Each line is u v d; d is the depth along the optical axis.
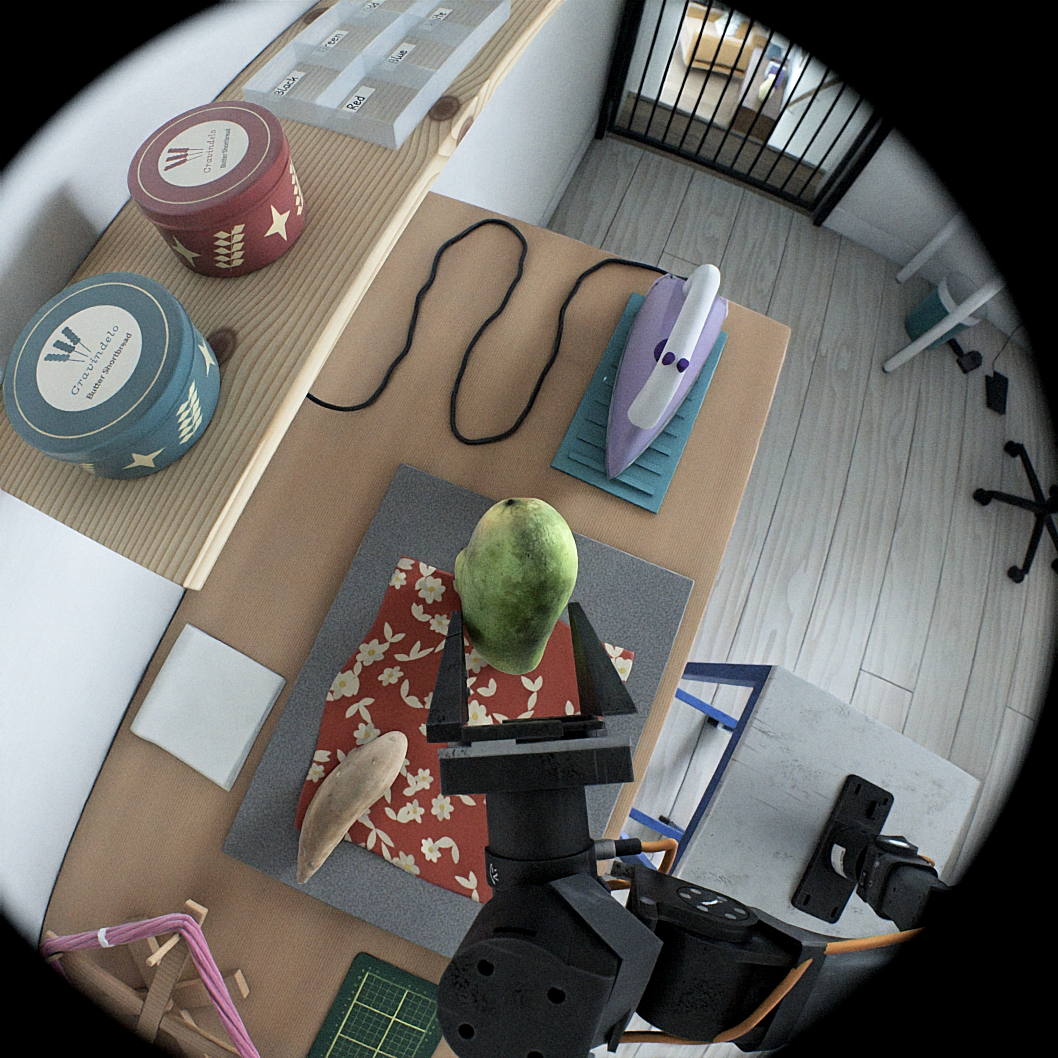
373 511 0.661
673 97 5.125
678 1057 1.262
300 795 0.578
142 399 0.250
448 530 0.643
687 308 0.557
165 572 0.282
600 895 0.226
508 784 0.259
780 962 0.207
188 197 0.265
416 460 0.675
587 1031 0.168
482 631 0.333
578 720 0.308
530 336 0.713
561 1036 0.169
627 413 0.623
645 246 1.808
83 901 0.559
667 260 1.796
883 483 1.622
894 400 1.687
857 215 1.735
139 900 0.562
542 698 0.601
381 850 0.565
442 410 0.690
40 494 0.292
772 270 1.793
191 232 0.279
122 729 0.605
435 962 0.551
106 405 0.250
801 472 1.629
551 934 0.193
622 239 1.814
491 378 0.699
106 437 0.246
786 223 1.842
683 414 0.681
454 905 0.554
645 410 0.582
